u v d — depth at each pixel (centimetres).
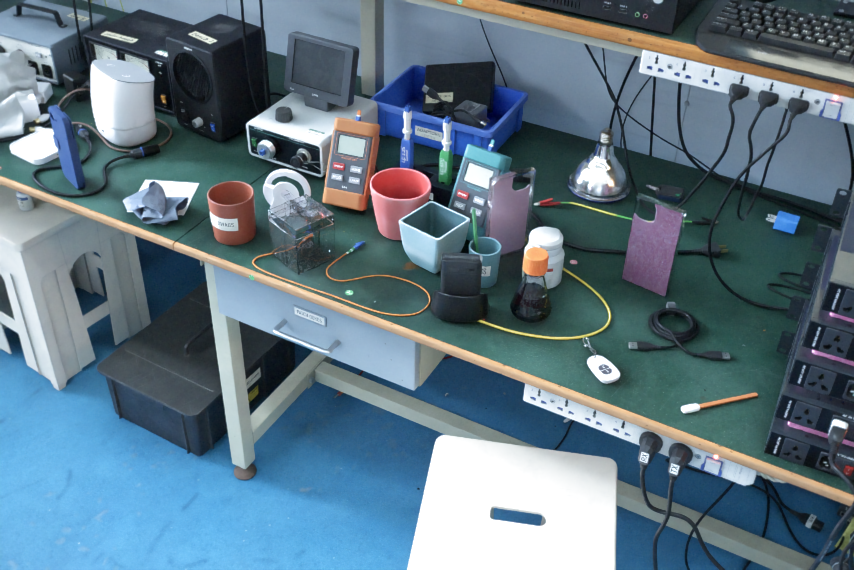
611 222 181.6
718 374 149.7
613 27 157.3
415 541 155.0
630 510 206.6
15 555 203.7
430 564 151.5
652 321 157.8
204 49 188.5
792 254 175.1
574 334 156.2
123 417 234.5
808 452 133.8
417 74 214.9
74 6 209.9
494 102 209.7
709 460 140.9
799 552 209.6
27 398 239.6
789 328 158.8
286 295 171.8
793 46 148.0
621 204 186.5
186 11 248.3
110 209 180.5
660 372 149.7
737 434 139.9
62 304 232.8
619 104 204.1
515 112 200.8
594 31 158.0
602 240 176.9
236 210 168.1
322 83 192.5
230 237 171.5
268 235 175.4
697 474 226.1
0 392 241.0
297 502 216.6
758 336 157.0
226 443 229.7
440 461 168.2
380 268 168.6
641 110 202.4
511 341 154.5
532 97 213.2
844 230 126.9
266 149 188.6
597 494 163.4
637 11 154.8
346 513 214.5
